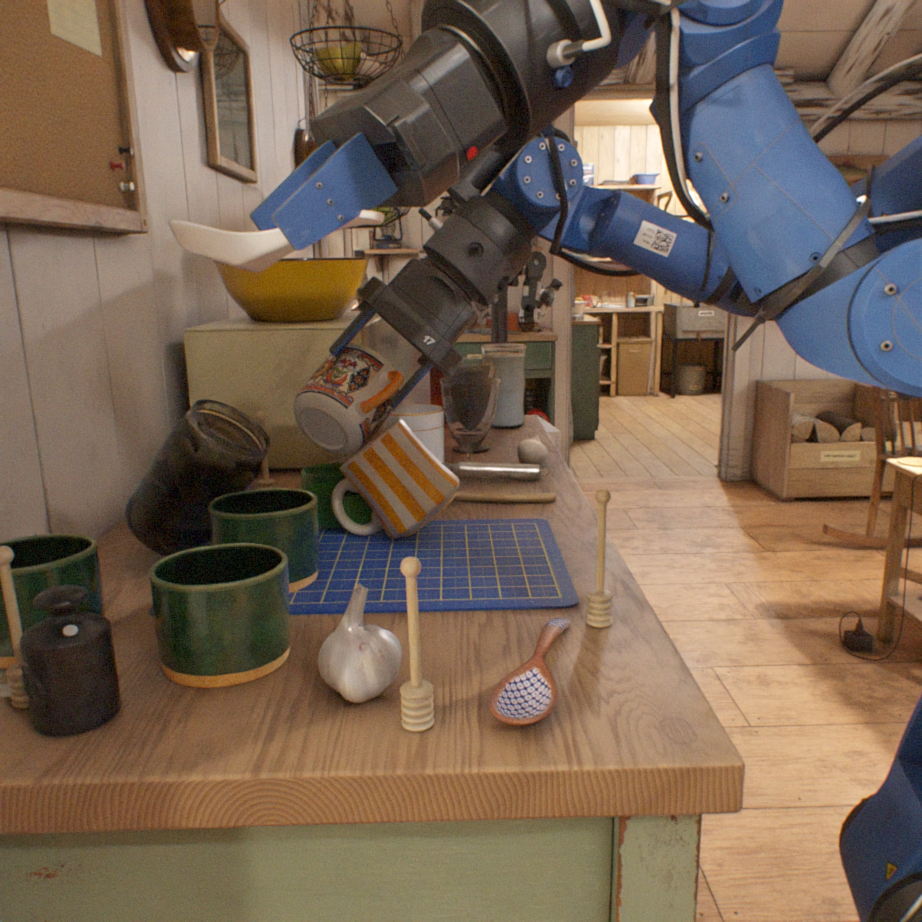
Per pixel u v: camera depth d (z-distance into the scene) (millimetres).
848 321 416
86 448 866
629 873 496
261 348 1105
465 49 396
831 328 432
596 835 505
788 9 3548
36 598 502
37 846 499
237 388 1118
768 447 4211
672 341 7098
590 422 5541
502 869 510
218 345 1105
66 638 496
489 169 796
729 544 3485
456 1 407
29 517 748
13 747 495
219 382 1117
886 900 703
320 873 508
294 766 471
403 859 506
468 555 800
